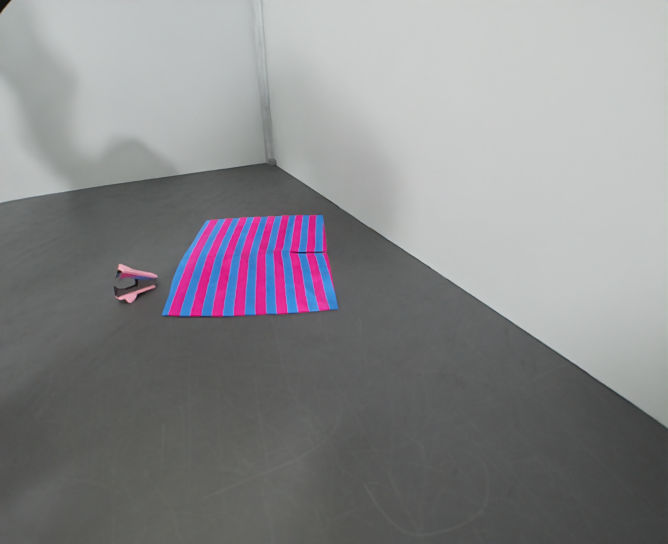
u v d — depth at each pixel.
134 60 0.867
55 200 0.870
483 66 0.444
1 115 0.783
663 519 0.287
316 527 0.290
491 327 0.499
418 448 0.349
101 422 0.366
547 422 0.374
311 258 0.646
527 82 0.402
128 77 0.877
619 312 0.382
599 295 0.396
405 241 0.671
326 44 0.724
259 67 0.998
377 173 0.691
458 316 0.519
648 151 0.322
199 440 0.352
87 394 0.394
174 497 0.307
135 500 0.303
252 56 0.991
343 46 0.678
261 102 1.054
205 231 0.731
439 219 0.580
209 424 0.367
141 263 0.628
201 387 0.406
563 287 0.430
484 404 0.392
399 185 0.644
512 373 0.430
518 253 0.472
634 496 0.308
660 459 0.336
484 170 0.483
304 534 0.285
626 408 0.388
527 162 0.428
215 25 0.915
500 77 0.429
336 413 0.380
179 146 1.008
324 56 0.742
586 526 0.289
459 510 0.302
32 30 0.738
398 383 0.415
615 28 0.315
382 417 0.377
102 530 0.282
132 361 0.437
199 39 0.912
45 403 0.382
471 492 0.314
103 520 0.288
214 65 0.957
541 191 0.423
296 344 0.466
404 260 0.650
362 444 0.351
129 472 0.323
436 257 0.610
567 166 0.390
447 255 0.586
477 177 0.496
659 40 0.287
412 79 0.551
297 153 0.979
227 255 0.651
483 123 0.465
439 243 0.595
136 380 0.413
